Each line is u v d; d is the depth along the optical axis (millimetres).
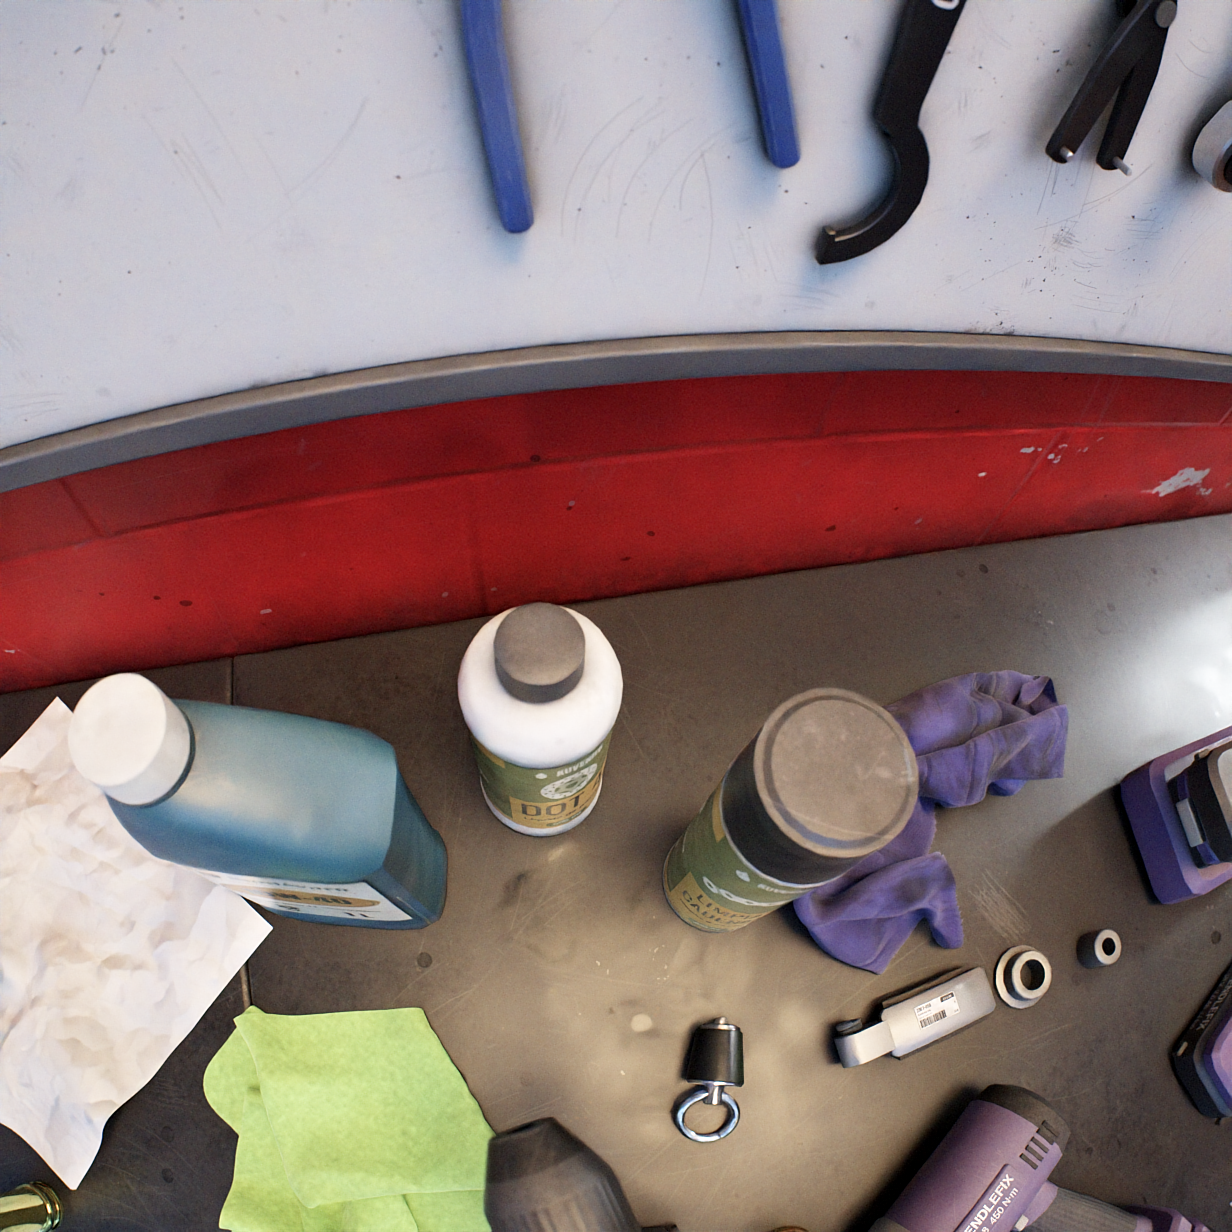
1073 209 265
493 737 310
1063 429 458
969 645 530
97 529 337
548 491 410
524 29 176
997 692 475
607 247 256
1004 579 563
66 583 365
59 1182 291
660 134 218
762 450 419
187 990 361
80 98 149
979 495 514
